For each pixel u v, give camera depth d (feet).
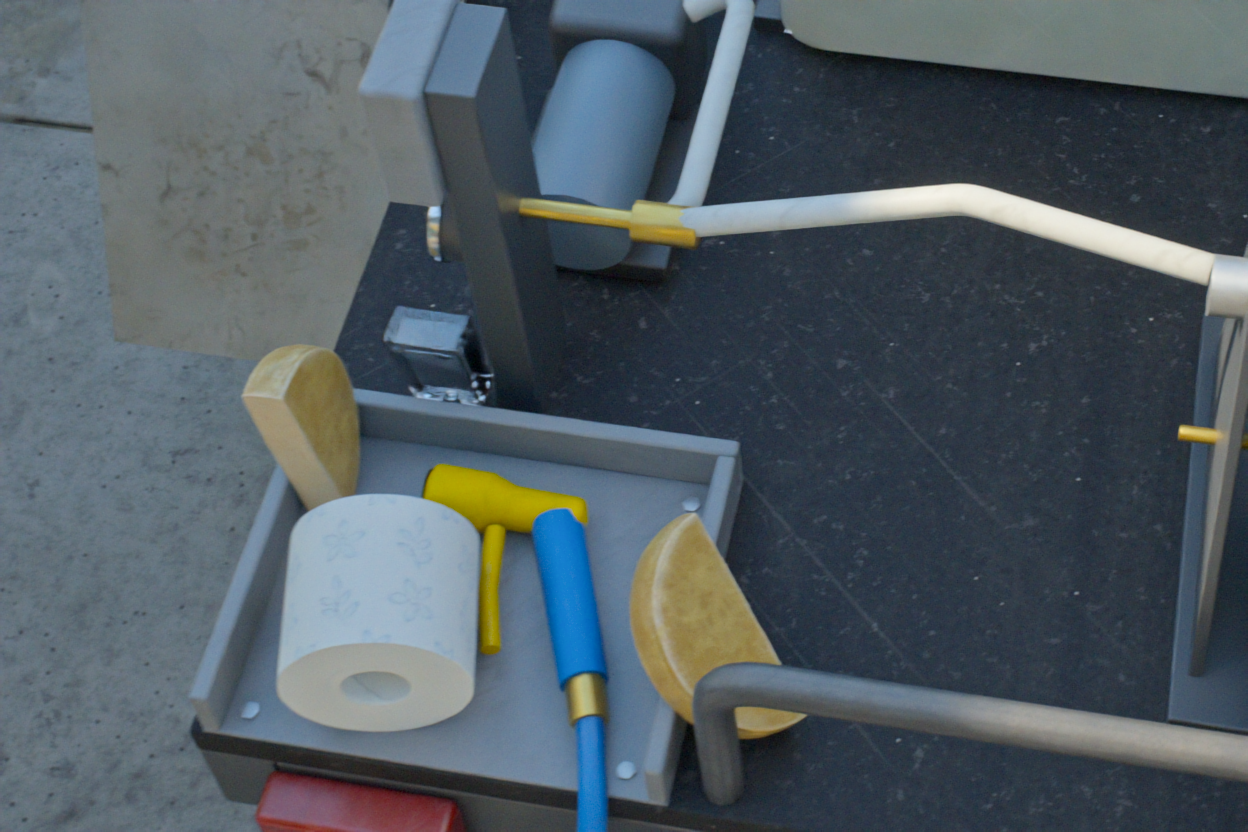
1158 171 5.289
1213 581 4.299
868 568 4.652
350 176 5.384
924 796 4.337
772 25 5.593
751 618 4.387
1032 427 4.855
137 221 5.550
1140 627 4.547
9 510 6.808
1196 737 3.863
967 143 5.362
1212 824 4.282
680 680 4.239
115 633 6.533
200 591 6.611
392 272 5.177
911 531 4.704
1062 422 4.860
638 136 5.023
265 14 5.236
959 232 5.195
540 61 5.575
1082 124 5.387
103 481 6.861
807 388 4.938
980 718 3.902
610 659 4.527
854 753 4.397
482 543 4.705
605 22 5.137
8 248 7.444
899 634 4.555
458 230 4.431
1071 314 5.039
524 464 4.824
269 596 4.635
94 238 7.458
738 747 4.217
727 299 5.097
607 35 5.139
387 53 4.153
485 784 4.400
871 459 4.818
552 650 4.544
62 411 7.028
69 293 7.318
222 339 5.663
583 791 4.311
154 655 6.485
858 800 4.336
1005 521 4.711
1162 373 4.931
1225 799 4.312
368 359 5.026
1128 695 4.455
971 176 5.298
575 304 5.102
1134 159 5.314
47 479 6.872
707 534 4.398
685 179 4.693
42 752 6.306
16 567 6.683
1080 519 4.708
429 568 4.302
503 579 4.650
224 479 6.851
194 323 5.654
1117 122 5.388
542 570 4.569
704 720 4.062
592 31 5.140
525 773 4.380
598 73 5.076
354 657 4.203
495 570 4.572
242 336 5.648
